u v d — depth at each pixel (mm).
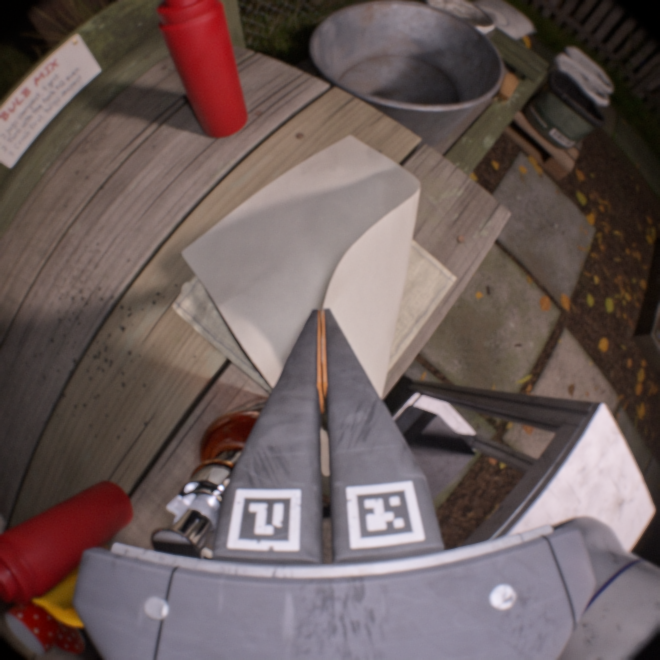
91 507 200
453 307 1153
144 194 285
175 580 51
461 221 299
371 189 280
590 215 1249
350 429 98
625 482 288
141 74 303
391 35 573
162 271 280
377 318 221
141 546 253
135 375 270
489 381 1137
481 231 299
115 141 290
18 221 275
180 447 267
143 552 65
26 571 100
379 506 73
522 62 692
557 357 1162
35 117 254
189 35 151
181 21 137
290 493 78
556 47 1375
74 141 288
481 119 697
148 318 275
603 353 1184
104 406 265
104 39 249
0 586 79
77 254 276
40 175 282
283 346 240
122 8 223
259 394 275
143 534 255
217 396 273
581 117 864
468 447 859
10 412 254
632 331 1207
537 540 53
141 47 307
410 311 287
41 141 285
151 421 267
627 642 91
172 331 276
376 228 186
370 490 78
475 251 297
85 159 286
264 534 68
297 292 243
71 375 271
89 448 260
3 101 187
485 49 491
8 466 247
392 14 506
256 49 1162
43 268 272
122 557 54
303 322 241
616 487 287
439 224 297
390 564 64
